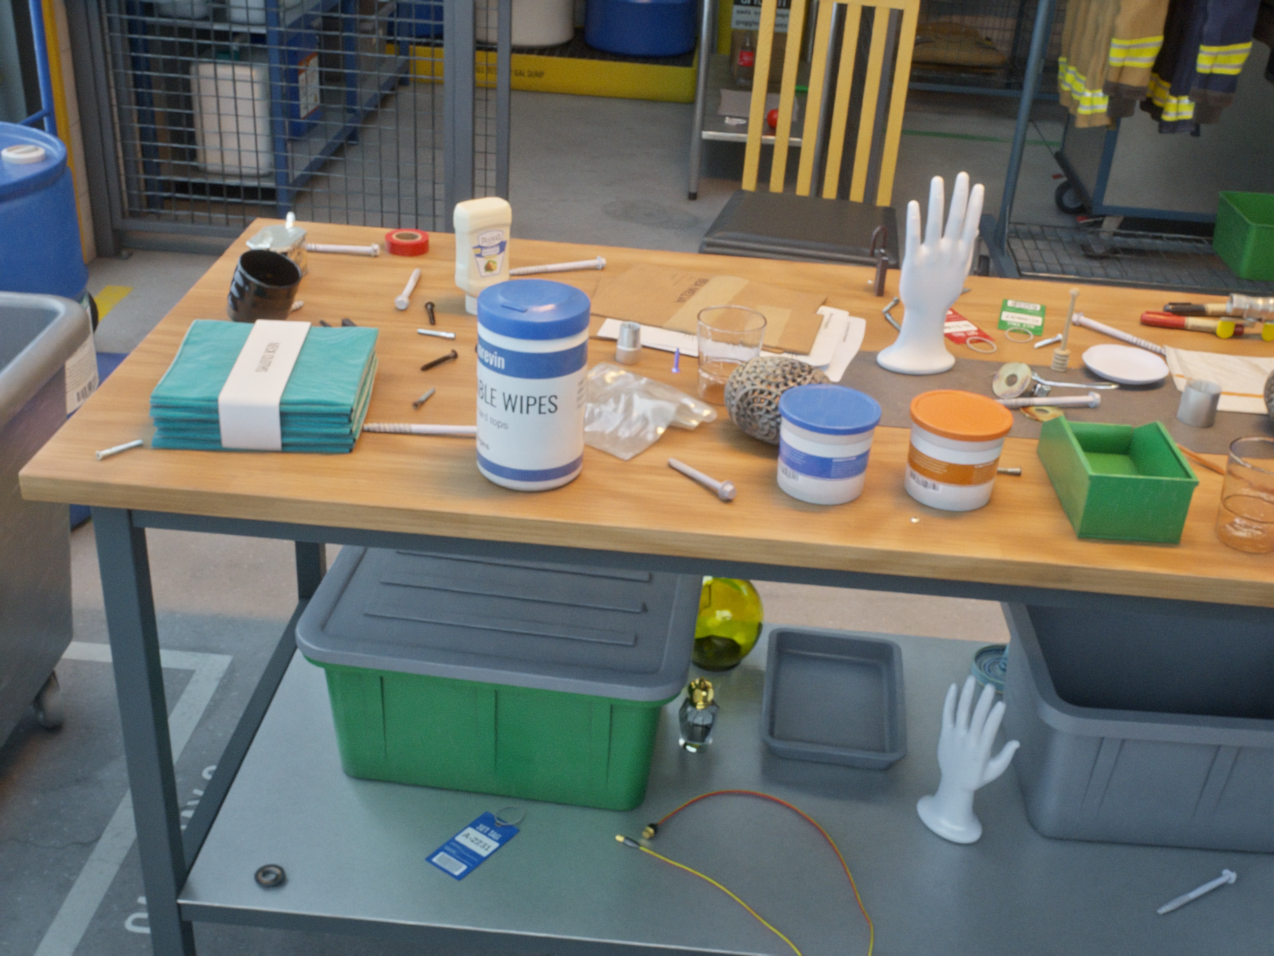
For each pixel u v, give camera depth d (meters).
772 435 1.601
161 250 4.368
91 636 2.662
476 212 1.827
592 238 4.692
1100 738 1.894
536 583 2.036
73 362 2.838
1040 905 1.888
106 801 2.288
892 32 3.835
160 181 4.605
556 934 1.793
